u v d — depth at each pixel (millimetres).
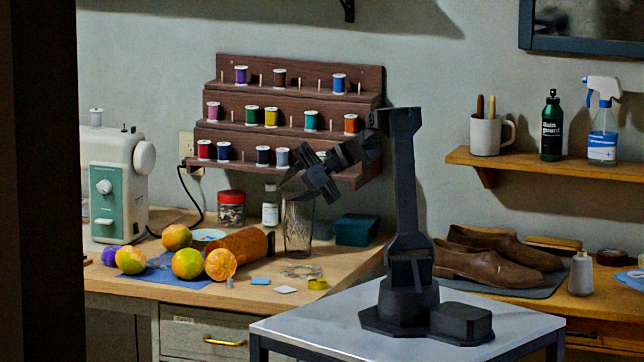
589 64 4379
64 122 1778
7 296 1740
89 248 4514
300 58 4641
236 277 4301
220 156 4579
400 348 3731
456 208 4588
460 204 4582
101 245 4538
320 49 4616
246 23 4671
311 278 4245
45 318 1781
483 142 4417
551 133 4364
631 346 4086
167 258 4421
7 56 1677
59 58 1756
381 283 3870
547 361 3933
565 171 4332
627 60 4344
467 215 4582
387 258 3833
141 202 4561
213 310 4223
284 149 4526
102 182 4476
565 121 4434
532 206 4516
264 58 4661
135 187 4523
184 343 4267
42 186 1750
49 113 1749
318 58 4624
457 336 3758
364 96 4526
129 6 4778
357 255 4472
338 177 4470
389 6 4523
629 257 4437
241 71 4628
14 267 1729
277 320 3891
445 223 4609
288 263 4407
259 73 4676
